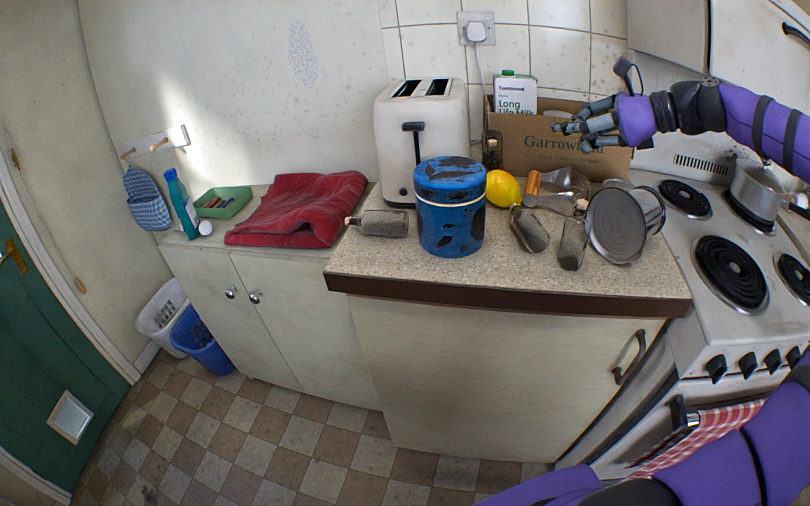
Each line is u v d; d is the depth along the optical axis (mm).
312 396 1300
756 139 176
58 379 906
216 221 947
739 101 187
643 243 356
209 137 1039
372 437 1133
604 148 554
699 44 256
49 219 893
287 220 742
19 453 549
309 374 1095
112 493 846
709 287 348
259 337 1031
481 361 577
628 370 443
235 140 1022
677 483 118
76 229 1048
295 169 1037
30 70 607
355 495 952
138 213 1255
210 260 843
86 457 945
